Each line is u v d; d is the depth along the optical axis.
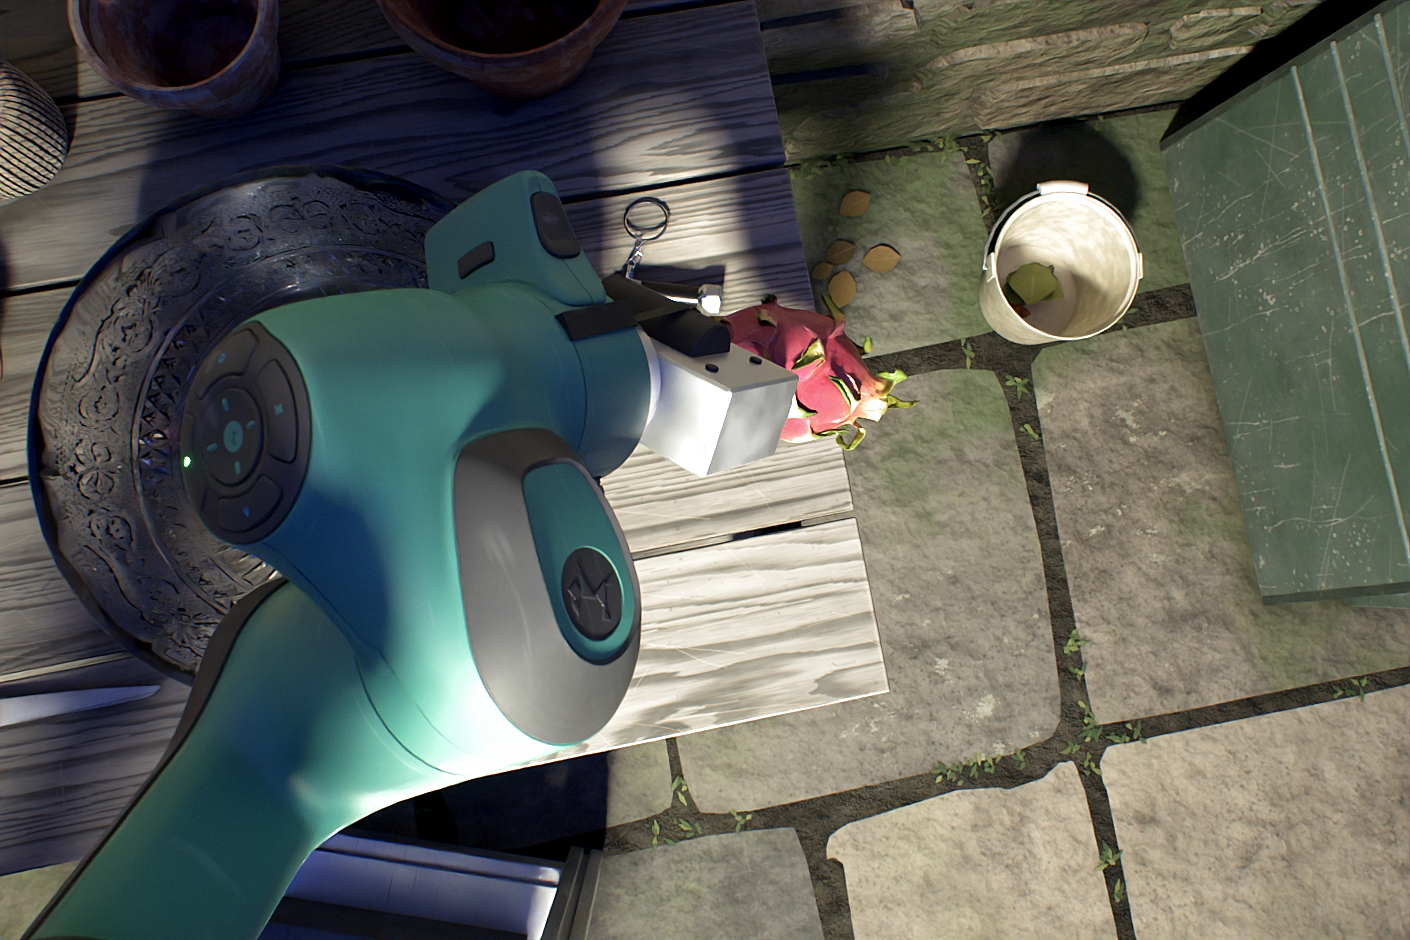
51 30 0.805
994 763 1.642
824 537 0.806
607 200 0.820
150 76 0.765
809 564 0.804
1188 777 1.658
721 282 0.819
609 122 0.825
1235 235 1.602
